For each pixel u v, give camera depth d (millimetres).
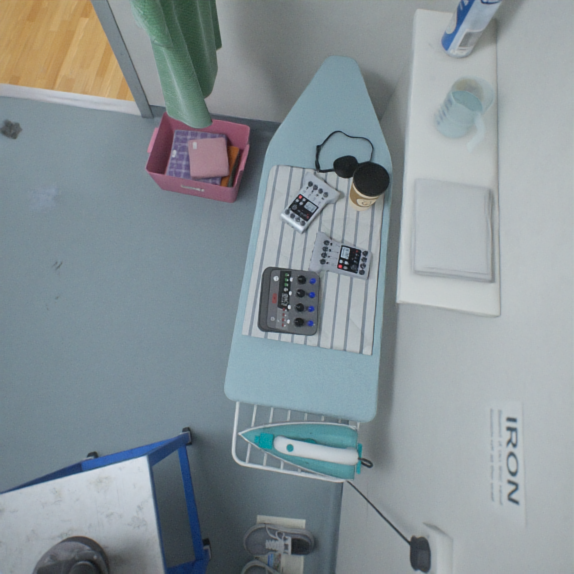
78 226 2209
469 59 886
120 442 1894
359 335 1181
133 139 2370
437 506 857
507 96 818
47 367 1992
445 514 818
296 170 1338
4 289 2105
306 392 1136
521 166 729
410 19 1556
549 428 562
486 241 746
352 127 1390
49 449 1884
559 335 570
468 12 792
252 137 2377
